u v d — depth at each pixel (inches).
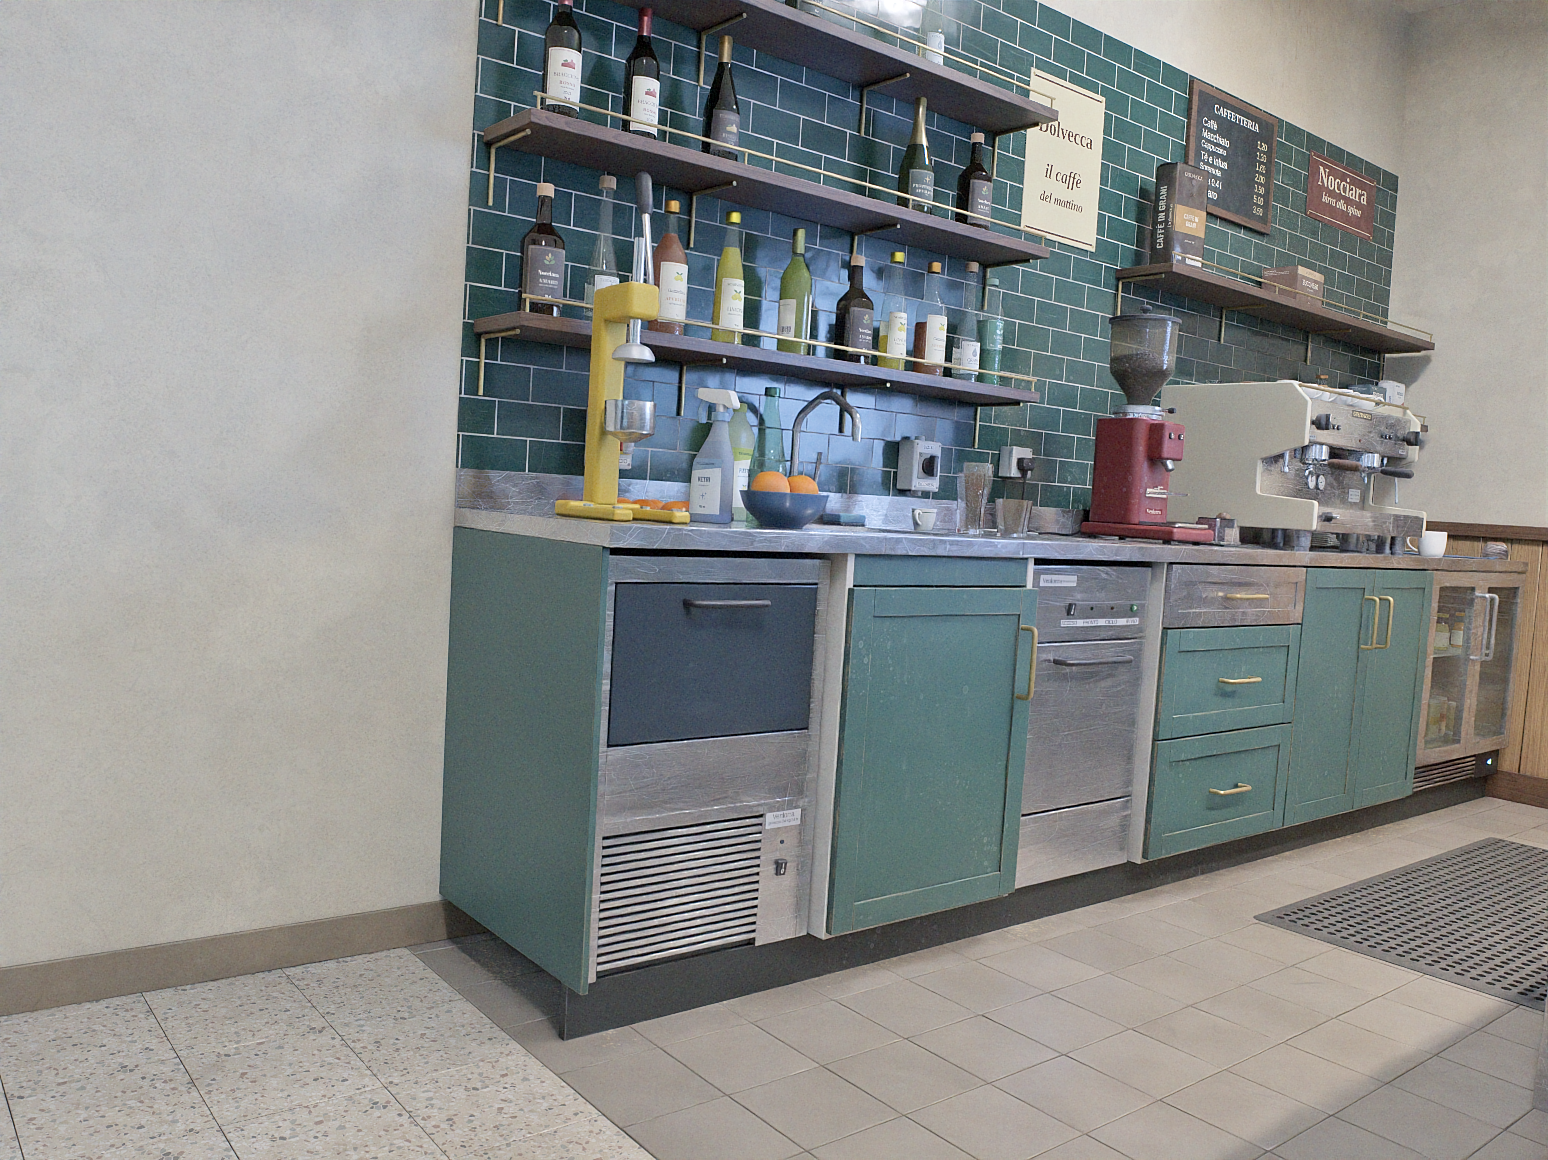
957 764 100.89
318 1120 70.02
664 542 80.71
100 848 83.00
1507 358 177.24
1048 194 137.01
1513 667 174.05
